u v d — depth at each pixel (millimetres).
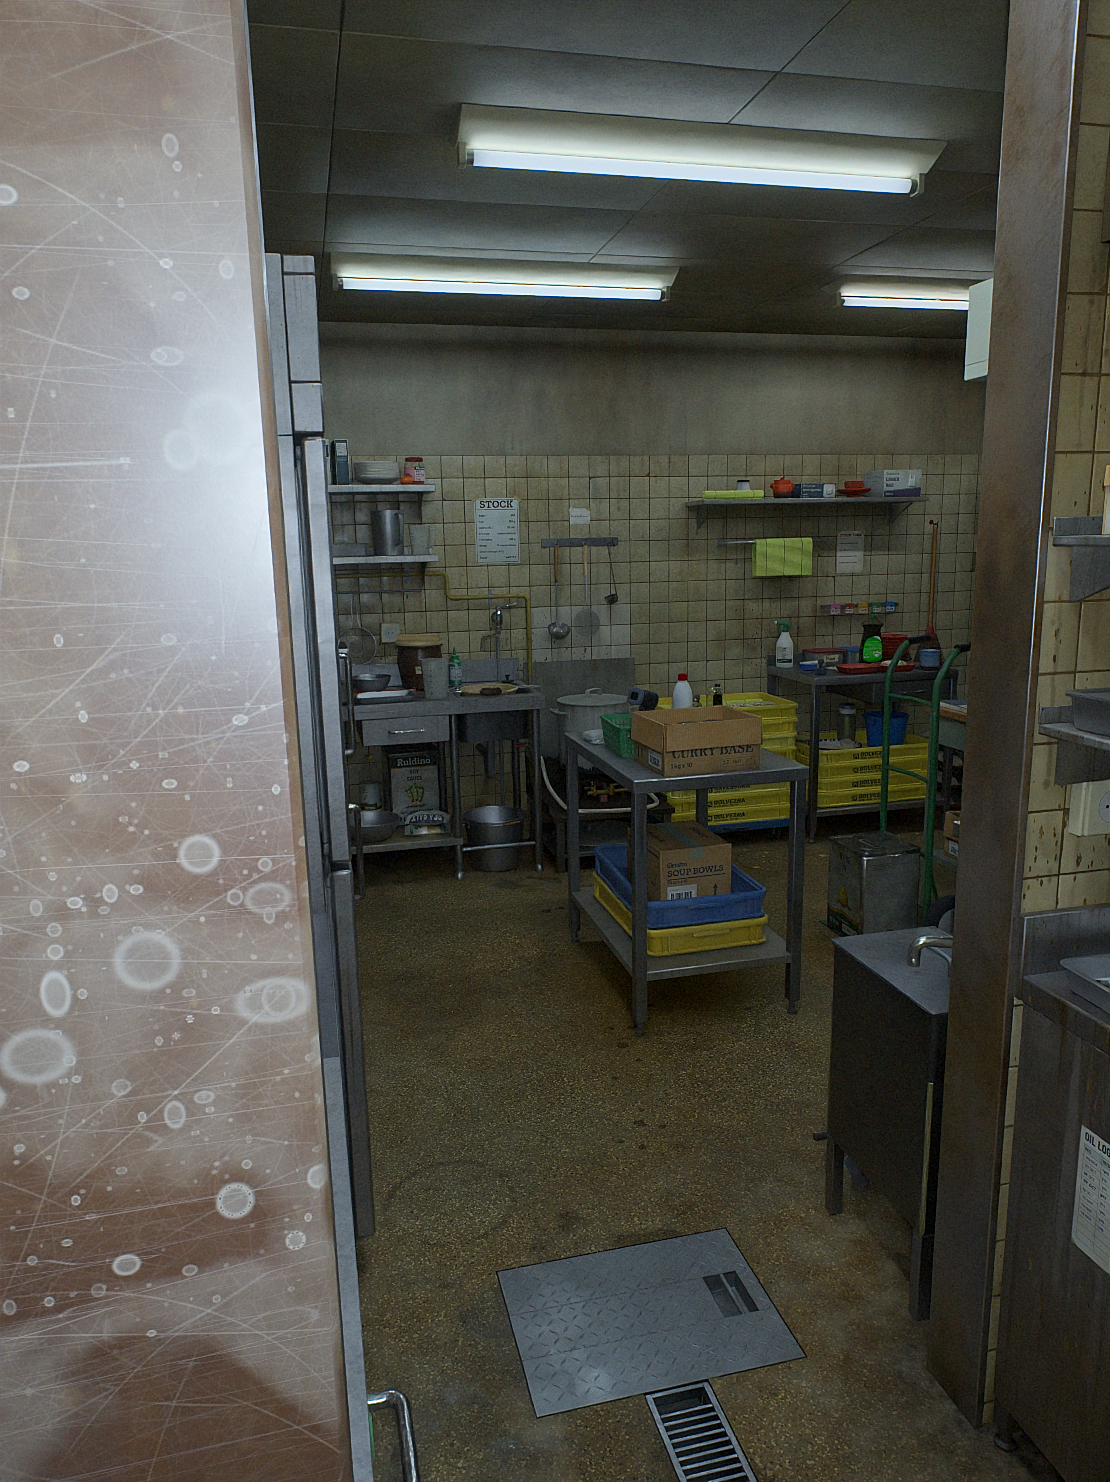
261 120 2293
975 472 5191
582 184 2747
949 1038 1626
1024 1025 1469
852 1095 2029
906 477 4893
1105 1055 1319
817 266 3633
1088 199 1283
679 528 4873
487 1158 2389
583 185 2755
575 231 3161
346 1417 317
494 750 4540
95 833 263
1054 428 1326
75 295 239
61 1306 285
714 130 2379
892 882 3512
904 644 3633
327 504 1691
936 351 5016
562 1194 2251
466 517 4622
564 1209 2200
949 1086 1635
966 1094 1593
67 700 256
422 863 4626
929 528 5190
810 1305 1908
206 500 254
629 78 2126
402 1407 988
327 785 1778
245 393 252
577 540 4758
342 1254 919
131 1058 277
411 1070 2799
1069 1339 1422
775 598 5061
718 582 4972
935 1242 1705
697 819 3699
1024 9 1313
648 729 2902
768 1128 2484
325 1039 1322
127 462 249
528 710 4387
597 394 4659
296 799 276
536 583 4757
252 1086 286
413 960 3543
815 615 5130
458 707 4219
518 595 4692
